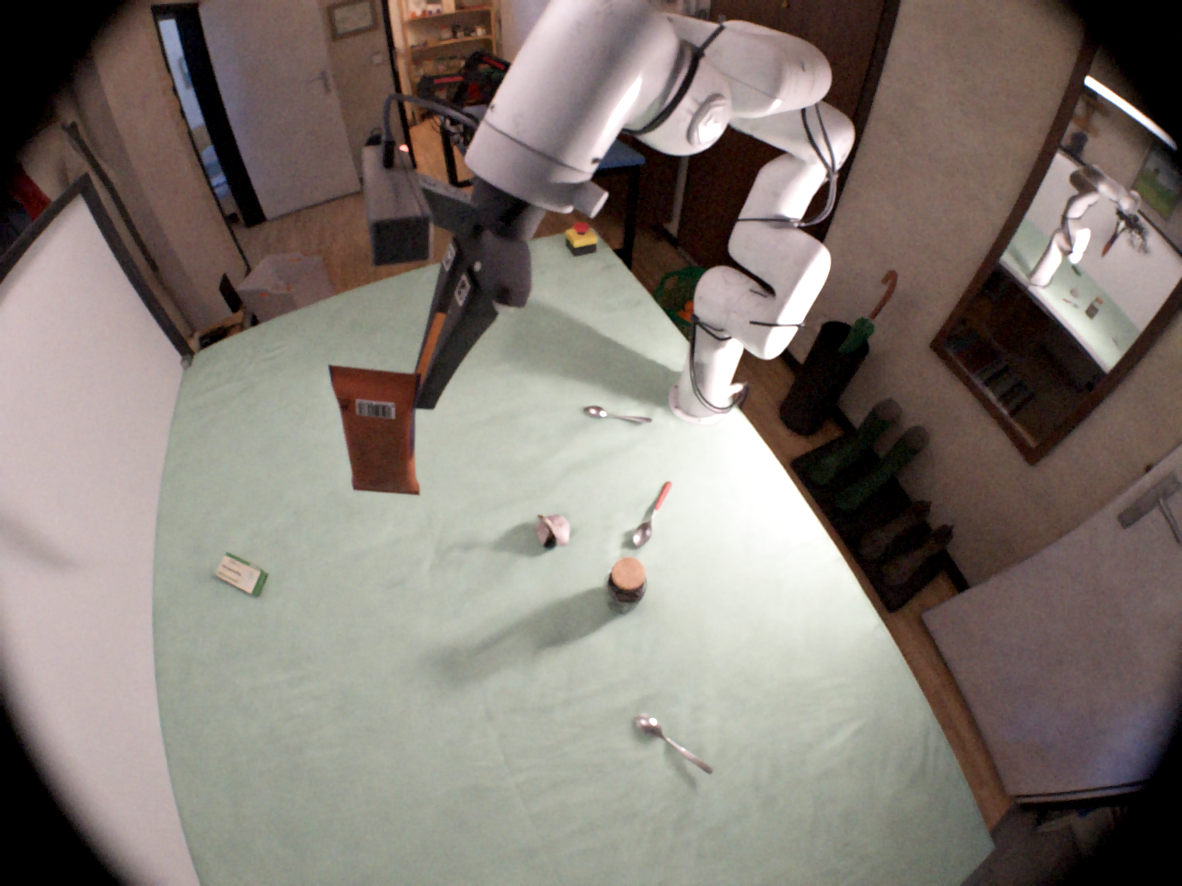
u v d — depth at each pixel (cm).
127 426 67.0
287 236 277.9
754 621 67.0
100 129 74.1
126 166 93.1
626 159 174.4
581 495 79.3
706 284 67.5
